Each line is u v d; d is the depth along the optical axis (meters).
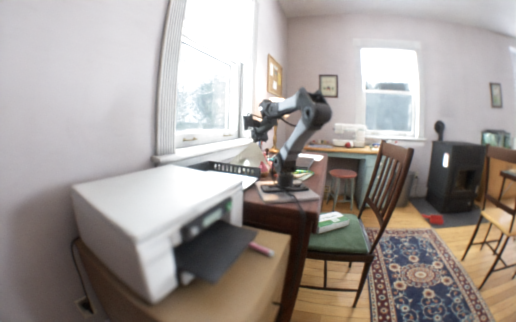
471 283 0.440
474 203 1.385
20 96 0.291
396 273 0.882
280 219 0.644
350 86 2.572
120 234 0.278
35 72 0.325
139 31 0.651
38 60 0.328
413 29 2.119
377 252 1.179
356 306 0.709
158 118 0.765
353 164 2.559
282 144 2.809
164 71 0.777
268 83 2.058
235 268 0.423
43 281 0.257
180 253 0.387
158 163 0.732
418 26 2.077
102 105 0.548
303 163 1.211
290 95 2.928
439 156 1.747
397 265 0.960
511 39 1.148
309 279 1.018
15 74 0.268
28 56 0.296
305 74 2.832
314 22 2.748
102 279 0.326
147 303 0.263
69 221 0.411
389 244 1.245
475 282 0.424
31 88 0.320
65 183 0.420
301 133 0.649
